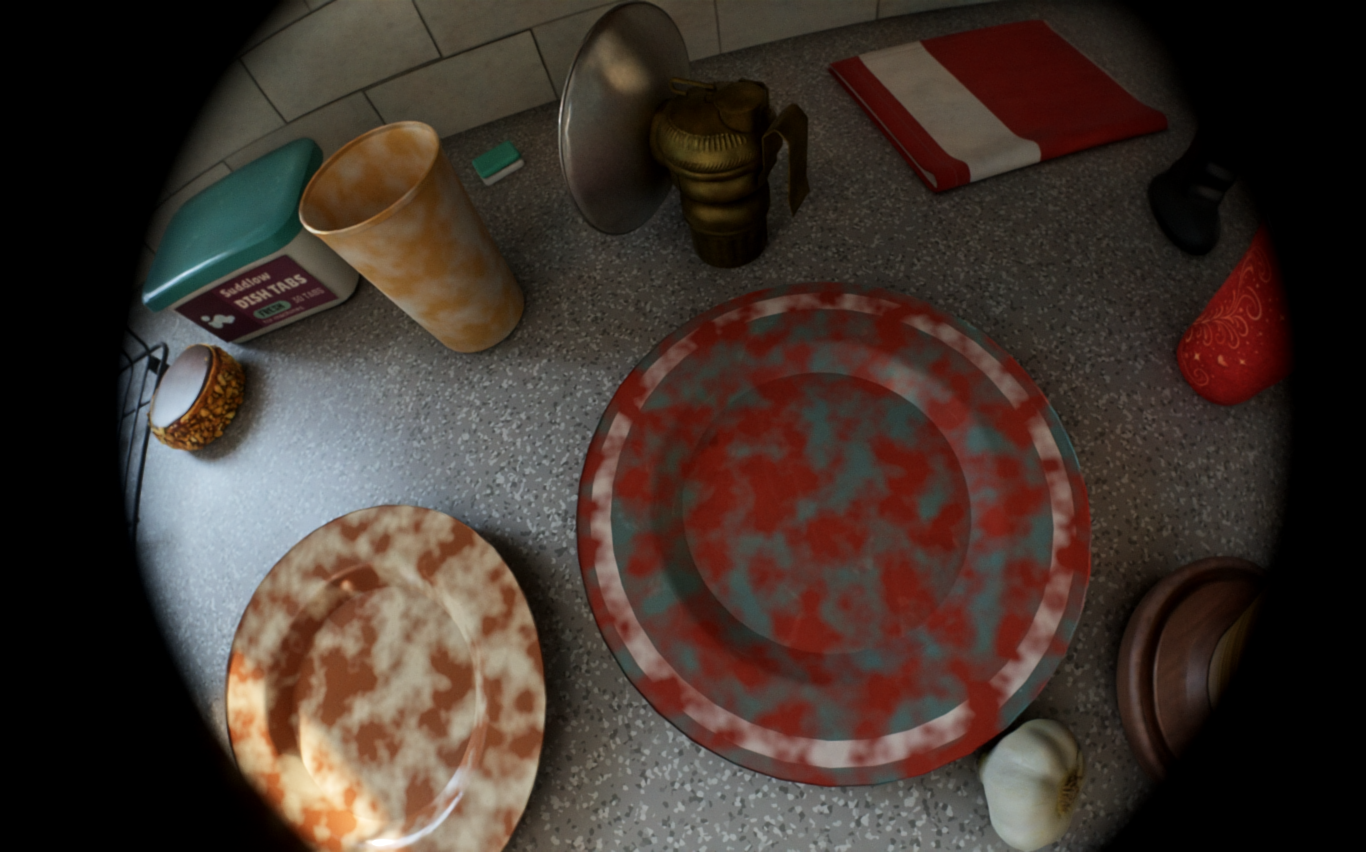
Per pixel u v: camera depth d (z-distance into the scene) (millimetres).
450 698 229
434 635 243
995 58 383
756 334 281
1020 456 234
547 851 200
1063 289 288
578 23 384
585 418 291
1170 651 180
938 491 243
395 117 405
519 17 367
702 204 286
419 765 216
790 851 191
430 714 226
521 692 216
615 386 297
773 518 248
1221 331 218
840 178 347
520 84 414
